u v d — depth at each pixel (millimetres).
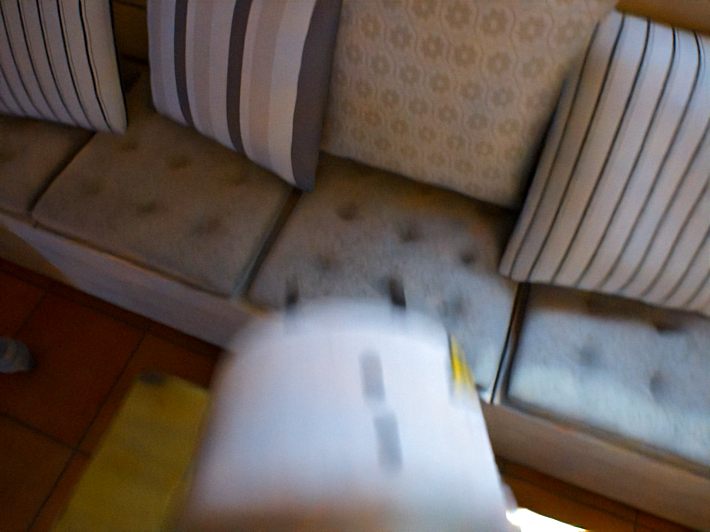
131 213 839
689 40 584
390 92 711
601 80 601
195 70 787
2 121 926
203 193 857
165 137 915
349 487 77
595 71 605
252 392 111
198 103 830
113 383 1213
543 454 983
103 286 1165
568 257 710
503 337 767
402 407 104
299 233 829
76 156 907
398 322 128
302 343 118
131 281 1012
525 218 750
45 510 1072
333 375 109
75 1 767
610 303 787
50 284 1335
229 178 896
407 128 749
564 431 748
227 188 876
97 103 876
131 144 931
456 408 111
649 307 781
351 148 849
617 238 671
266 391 109
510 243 781
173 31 772
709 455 678
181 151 910
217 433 107
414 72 675
